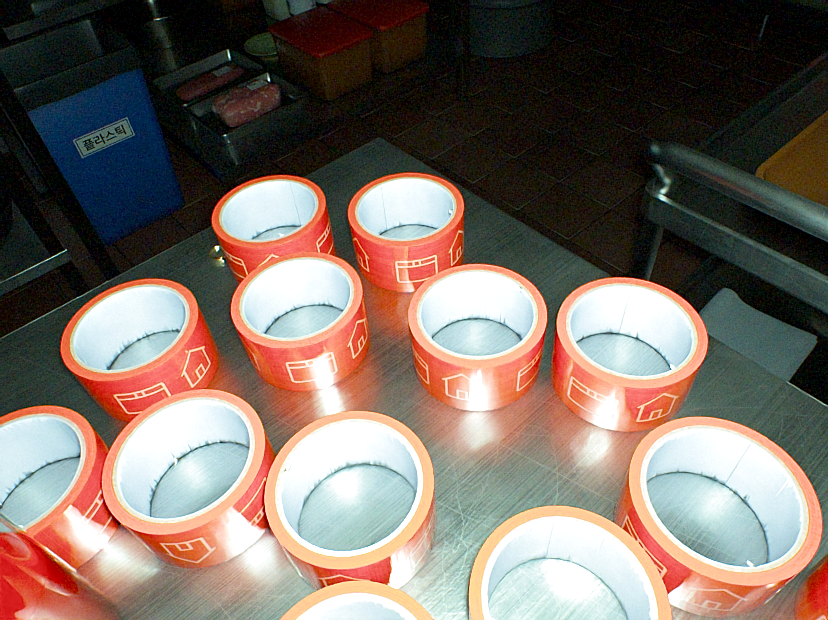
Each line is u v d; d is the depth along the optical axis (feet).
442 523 1.240
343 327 1.387
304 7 7.470
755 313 3.193
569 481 1.282
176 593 1.183
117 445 1.218
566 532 1.088
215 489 1.323
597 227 6.213
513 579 1.159
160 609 1.166
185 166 7.423
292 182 1.761
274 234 1.870
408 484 1.301
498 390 1.356
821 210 1.685
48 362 1.591
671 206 2.222
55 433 1.322
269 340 1.373
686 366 1.253
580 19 9.336
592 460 1.309
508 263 1.721
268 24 8.377
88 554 1.228
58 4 6.548
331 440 1.245
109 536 1.259
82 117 5.589
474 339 1.549
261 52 7.693
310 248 1.654
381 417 1.221
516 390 1.387
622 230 6.160
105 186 6.106
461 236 1.656
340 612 1.033
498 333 1.556
